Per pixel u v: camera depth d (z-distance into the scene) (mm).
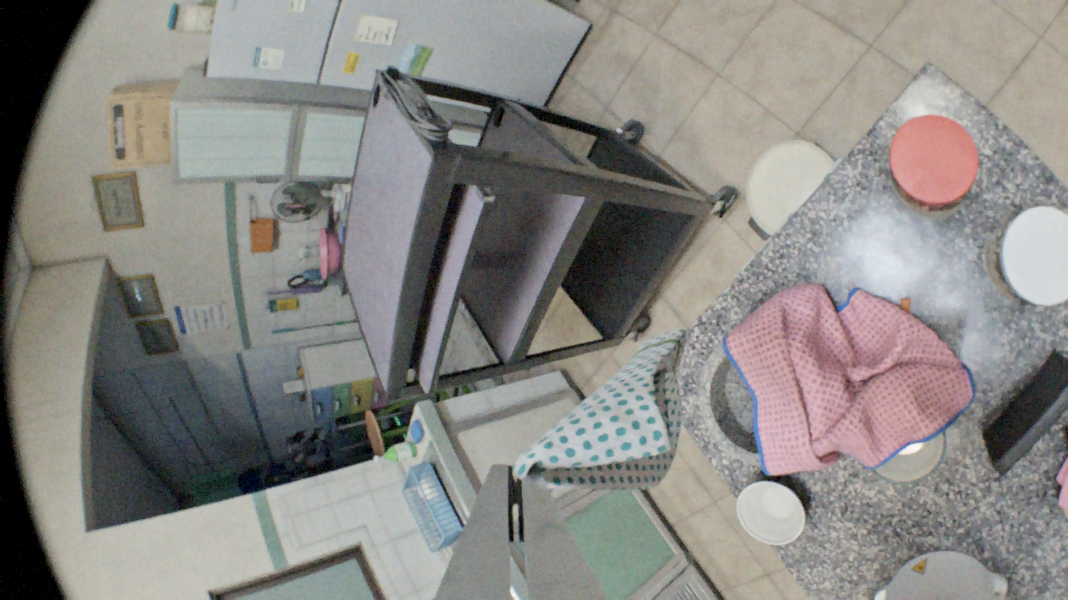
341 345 3077
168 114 884
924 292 376
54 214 675
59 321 743
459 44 1352
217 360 2228
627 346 1765
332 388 2843
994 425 323
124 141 767
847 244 428
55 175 594
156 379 1830
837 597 465
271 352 2603
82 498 573
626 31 1536
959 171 259
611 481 205
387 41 1153
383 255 795
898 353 368
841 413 379
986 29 697
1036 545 285
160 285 1509
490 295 1212
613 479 207
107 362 1384
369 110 844
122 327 1392
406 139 661
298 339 2739
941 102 325
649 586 1418
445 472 1304
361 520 1430
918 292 381
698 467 1596
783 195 874
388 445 4686
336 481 1468
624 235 1448
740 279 526
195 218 1476
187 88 885
